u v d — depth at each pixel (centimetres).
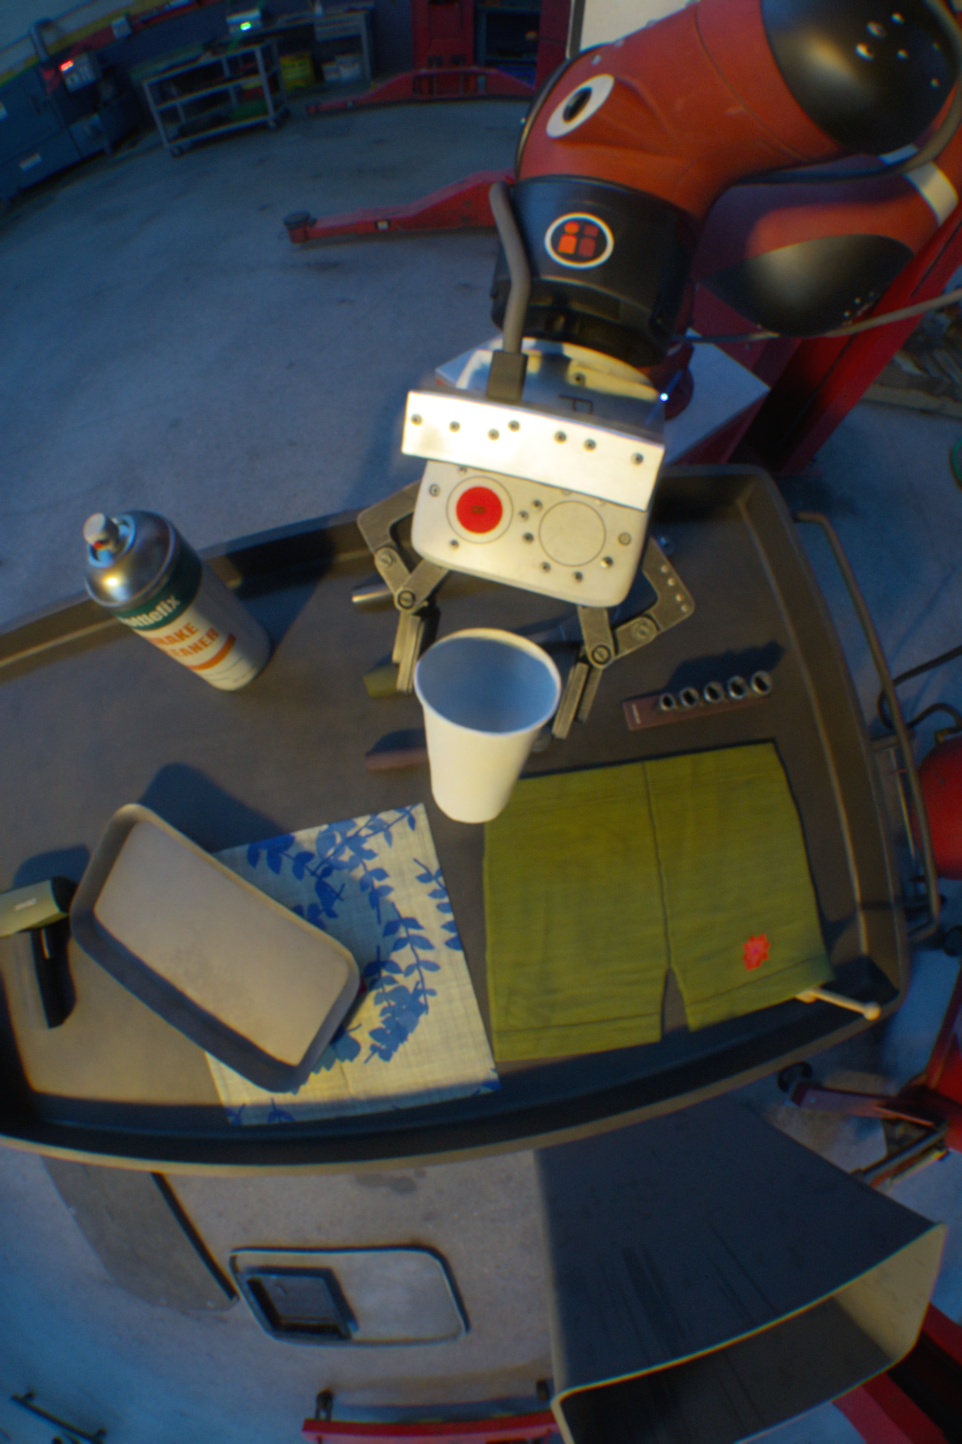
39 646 43.7
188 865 39.1
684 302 43.9
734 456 145.0
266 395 150.3
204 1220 103.3
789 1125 110.0
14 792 41.3
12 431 152.7
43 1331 81.1
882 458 150.3
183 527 140.6
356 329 156.4
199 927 38.2
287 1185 107.2
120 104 196.1
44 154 193.9
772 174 13.9
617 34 17.4
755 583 45.4
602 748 42.5
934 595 139.7
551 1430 69.5
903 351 133.4
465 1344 95.6
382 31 206.9
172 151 206.2
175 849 39.3
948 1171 101.7
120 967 36.6
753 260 24.6
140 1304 92.8
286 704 43.0
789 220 20.9
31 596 137.2
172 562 27.2
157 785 41.6
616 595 22.4
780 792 41.4
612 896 39.9
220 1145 34.6
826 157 8.8
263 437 146.6
